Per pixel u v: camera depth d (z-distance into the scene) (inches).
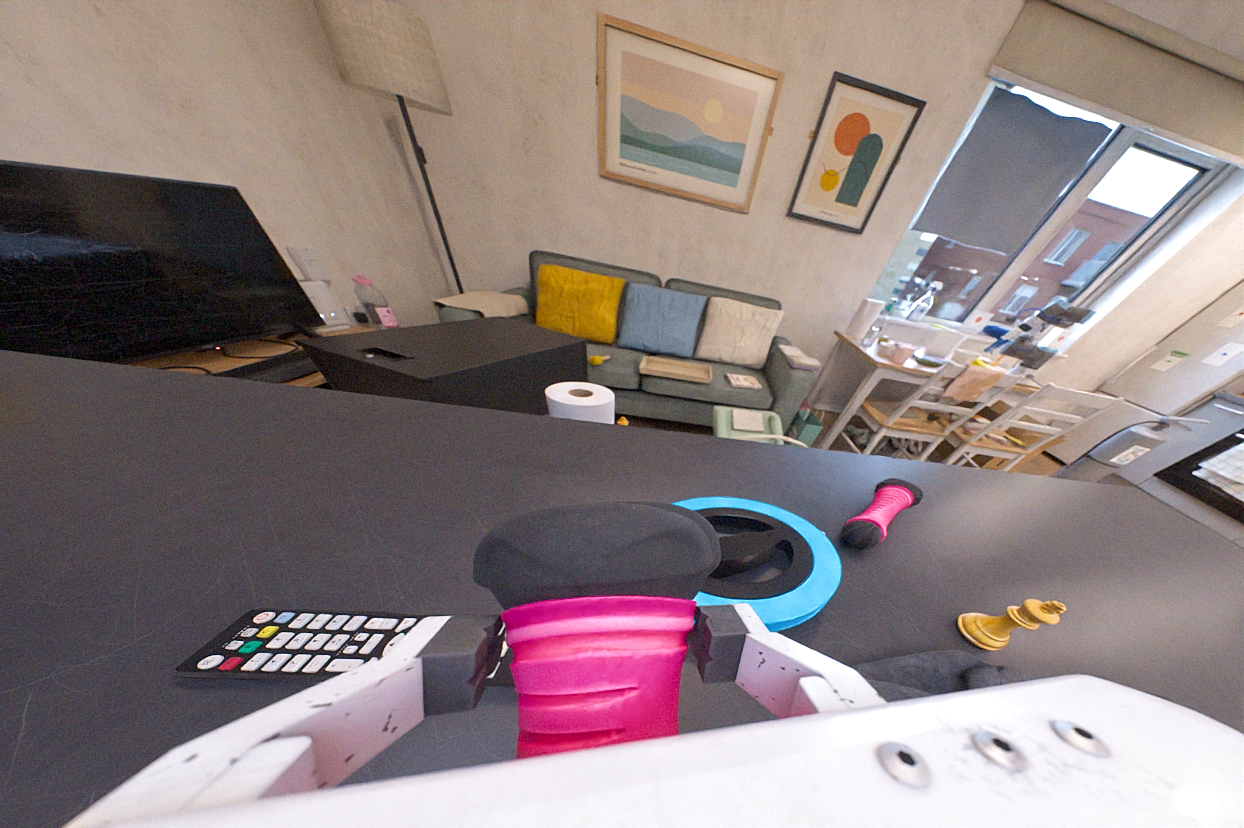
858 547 15.27
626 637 2.78
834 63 53.49
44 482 11.04
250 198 43.01
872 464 23.32
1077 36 51.50
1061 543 19.71
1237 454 73.96
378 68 45.63
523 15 49.50
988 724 1.98
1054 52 52.65
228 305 36.61
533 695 2.69
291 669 7.85
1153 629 15.32
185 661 7.76
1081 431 104.52
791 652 2.90
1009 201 72.15
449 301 55.71
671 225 69.58
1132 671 13.19
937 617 13.53
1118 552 20.10
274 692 7.95
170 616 8.76
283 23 42.92
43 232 25.92
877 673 10.58
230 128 40.11
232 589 9.55
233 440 14.06
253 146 42.36
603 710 2.55
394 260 64.80
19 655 7.64
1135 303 81.97
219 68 38.36
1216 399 81.43
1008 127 63.48
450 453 15.97
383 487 13.55
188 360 36.88
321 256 52.28
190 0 35.49
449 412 18.71
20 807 6.06
